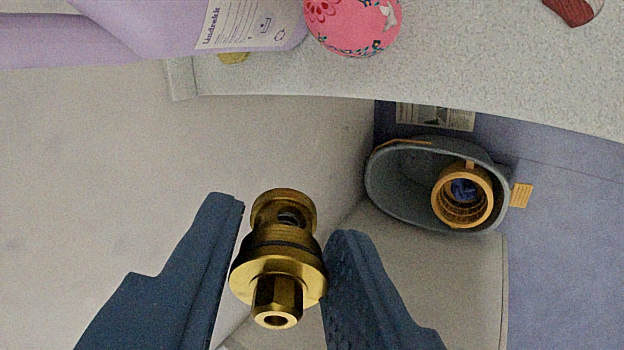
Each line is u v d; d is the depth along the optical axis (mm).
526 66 127
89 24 92
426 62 165
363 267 63
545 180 714
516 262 885
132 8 92
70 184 230
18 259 186
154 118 302
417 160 983
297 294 65
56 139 207
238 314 544
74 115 218
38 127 188
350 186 912
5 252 173
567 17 95
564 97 119
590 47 96
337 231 83
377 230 857
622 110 96
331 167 755
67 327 238
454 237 788
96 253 268
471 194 726
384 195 911
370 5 116
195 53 148
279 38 184
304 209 89
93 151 246
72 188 232
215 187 419
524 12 113
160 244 350
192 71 314
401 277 663
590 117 112
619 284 614
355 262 65
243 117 434
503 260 666
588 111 112
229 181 443
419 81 174
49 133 199
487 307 534
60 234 227
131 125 278
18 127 170
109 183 270
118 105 258
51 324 220
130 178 293
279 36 181
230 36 147
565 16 96
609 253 622
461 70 153
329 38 133
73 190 234
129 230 305
